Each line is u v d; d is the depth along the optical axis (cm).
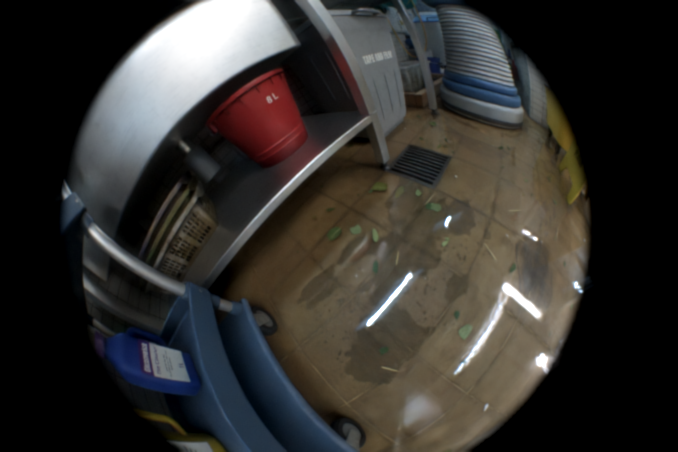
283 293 47.1
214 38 10.3
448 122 54.7
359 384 24.7
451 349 20.5
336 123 43.8
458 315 23.6
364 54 34.0
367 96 34.6
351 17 20.2
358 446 9.4
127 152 11.9
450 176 41.6
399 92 53.9
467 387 12.4
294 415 14.6
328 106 63.4
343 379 26.7
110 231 13.1
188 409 9.3
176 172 55.3
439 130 54.4
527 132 25.4
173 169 53.5
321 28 18.2
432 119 60.7
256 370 22.3
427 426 10.2
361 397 22.3
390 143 63.1
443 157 47.0
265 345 25.6
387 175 53.8
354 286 39.2
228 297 56.9
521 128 28.5
